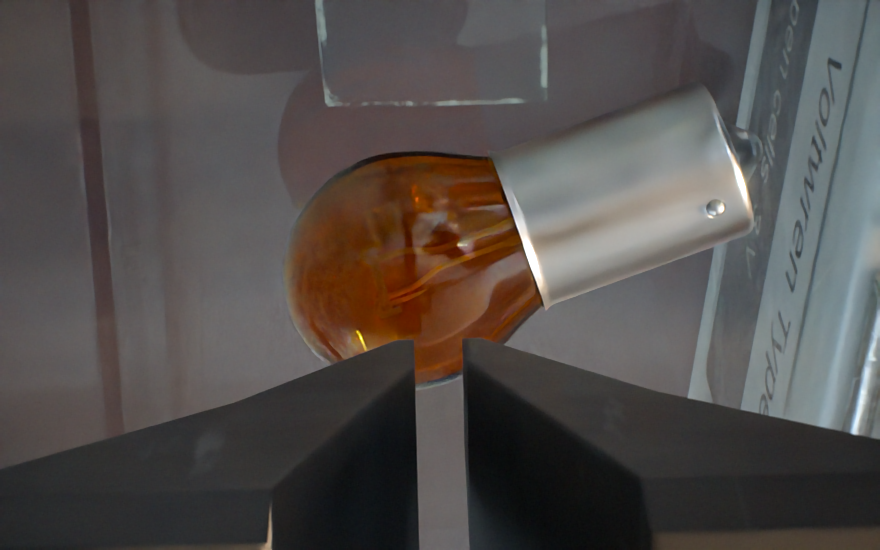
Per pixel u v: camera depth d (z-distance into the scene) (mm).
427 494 913
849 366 473
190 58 809
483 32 686
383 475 193
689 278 869
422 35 686
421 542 926
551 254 246
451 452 904
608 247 246
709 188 245
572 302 872
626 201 245
